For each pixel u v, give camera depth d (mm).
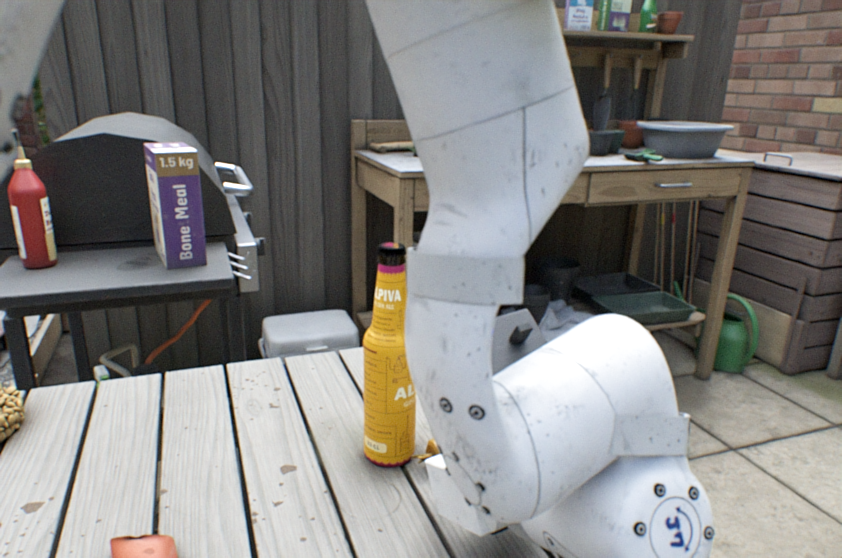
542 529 387
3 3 148
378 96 2191
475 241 285
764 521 1631
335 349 2090
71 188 1066
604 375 329
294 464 628
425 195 1762
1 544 515
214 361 2290
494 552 518
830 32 2835
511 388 325
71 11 1808
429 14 263
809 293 2357
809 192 2318
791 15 3012
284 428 691
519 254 281
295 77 2078
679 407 2194
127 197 1101
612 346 341
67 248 1099
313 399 754
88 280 948
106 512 554
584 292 2484
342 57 2102
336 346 2089
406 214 1756
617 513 327
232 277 981
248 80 2028
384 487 596
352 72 2135
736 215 2184
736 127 3366
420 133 296
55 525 538
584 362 334
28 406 725
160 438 759
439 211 306
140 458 633
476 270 279
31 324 2613
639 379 333
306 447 657
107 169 1076
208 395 759
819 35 2887
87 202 1082
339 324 2153
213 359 2286
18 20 154
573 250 2684
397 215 1760
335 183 2235
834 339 2465
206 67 1977
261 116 2073
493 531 454
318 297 2348
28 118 4080
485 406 286
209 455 640
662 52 2447
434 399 308
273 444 661
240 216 1438
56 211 1070
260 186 2146
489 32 262
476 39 263
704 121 2712
